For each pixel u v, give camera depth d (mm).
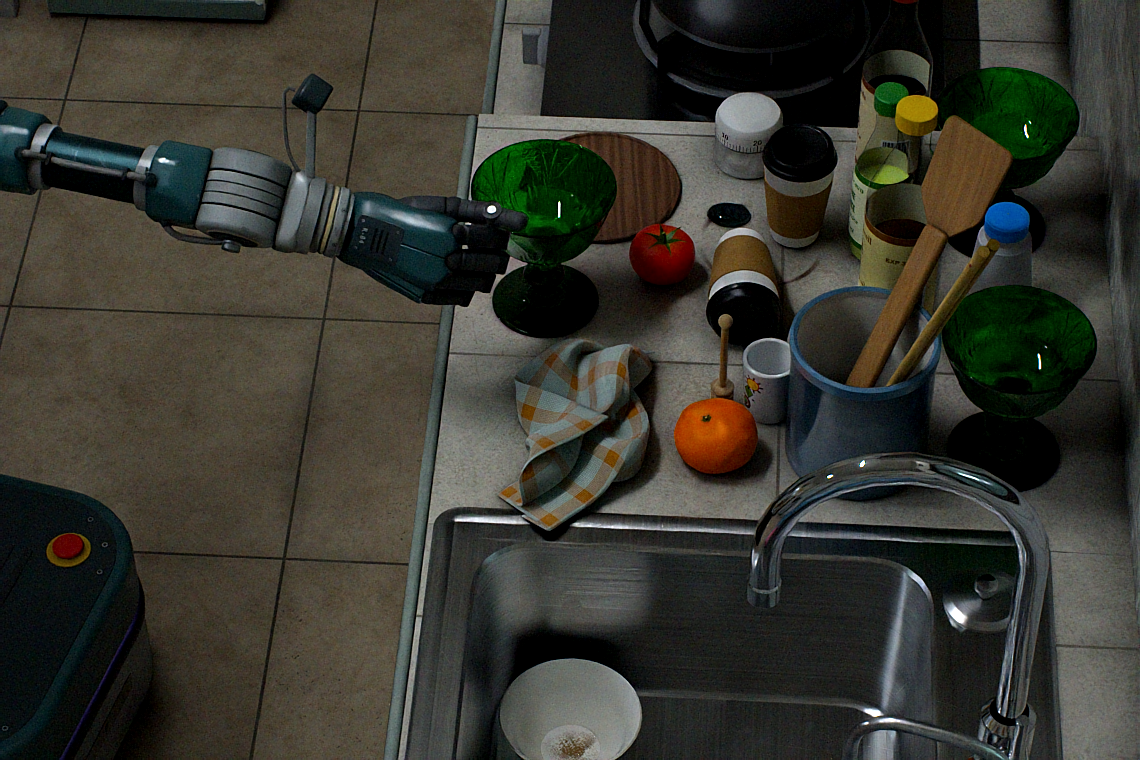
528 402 2657
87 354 3877
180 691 3505
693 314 2754
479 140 2917
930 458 2144
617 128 2927
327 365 3859
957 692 2454
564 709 2639
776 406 2642
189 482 3725
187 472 3737
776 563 2221
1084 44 3044
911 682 2587
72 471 3740
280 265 3984
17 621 3265
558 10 3093
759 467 2626
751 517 2587
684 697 2671
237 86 4229
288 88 2546
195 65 4260
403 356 3869
